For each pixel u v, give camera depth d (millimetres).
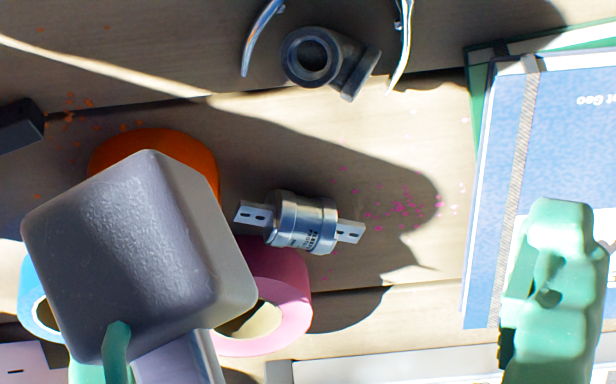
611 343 663
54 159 552
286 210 551
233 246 167
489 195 538
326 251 563
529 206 545
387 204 583
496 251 570
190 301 149
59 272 155
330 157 556
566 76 483
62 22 489
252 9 486
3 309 642
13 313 645
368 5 486
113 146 536
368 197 578
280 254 595
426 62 511
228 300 156
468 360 668
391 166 562
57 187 567
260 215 560
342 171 563
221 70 512
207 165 540
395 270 624
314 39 470
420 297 643
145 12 486
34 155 550
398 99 528
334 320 657
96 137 542
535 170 526
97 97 522
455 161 560
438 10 489
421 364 671
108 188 155
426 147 552
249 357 683
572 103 495
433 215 590
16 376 641
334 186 572
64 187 567
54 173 559
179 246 151
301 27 470
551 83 485
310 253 611
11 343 653
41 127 520
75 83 515
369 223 594
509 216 550
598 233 561
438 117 537
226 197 576
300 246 562
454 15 491
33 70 509
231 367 691
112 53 503
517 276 269
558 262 275
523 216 550
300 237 556
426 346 679
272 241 556
